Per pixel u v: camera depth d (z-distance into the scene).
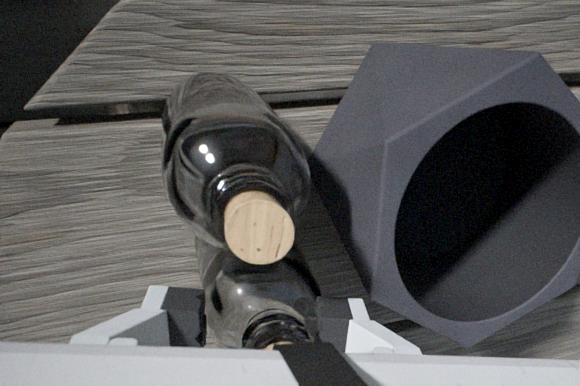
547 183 0.195
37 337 0.205
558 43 0.208
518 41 0.202
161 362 0.099
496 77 0.137
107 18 0.155
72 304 0.202
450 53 0.155
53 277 0.193
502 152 0.216
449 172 0.213
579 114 0.153
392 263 0.161
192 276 0.212
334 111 0.194
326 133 0.190
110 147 0.175
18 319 0.198
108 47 0.159
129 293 0.207
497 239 0.221
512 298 0.198
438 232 0.229
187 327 0.137
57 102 0.162
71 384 0.089
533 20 0.199
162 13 0.158
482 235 0.229
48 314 0.201
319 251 0.226
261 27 0.170
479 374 0.117
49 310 0.200
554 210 0.194
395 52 0.170
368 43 0.184
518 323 0.300
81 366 0.093
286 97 0.809
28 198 0.175
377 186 0.146
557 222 0.193
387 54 0.171
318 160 0.186
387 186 0.145
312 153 0.196
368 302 0.253
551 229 0.196
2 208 0.174
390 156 0.140
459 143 0.207
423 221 0.223
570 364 0.130
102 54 0.159
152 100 0.171
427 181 0.212
